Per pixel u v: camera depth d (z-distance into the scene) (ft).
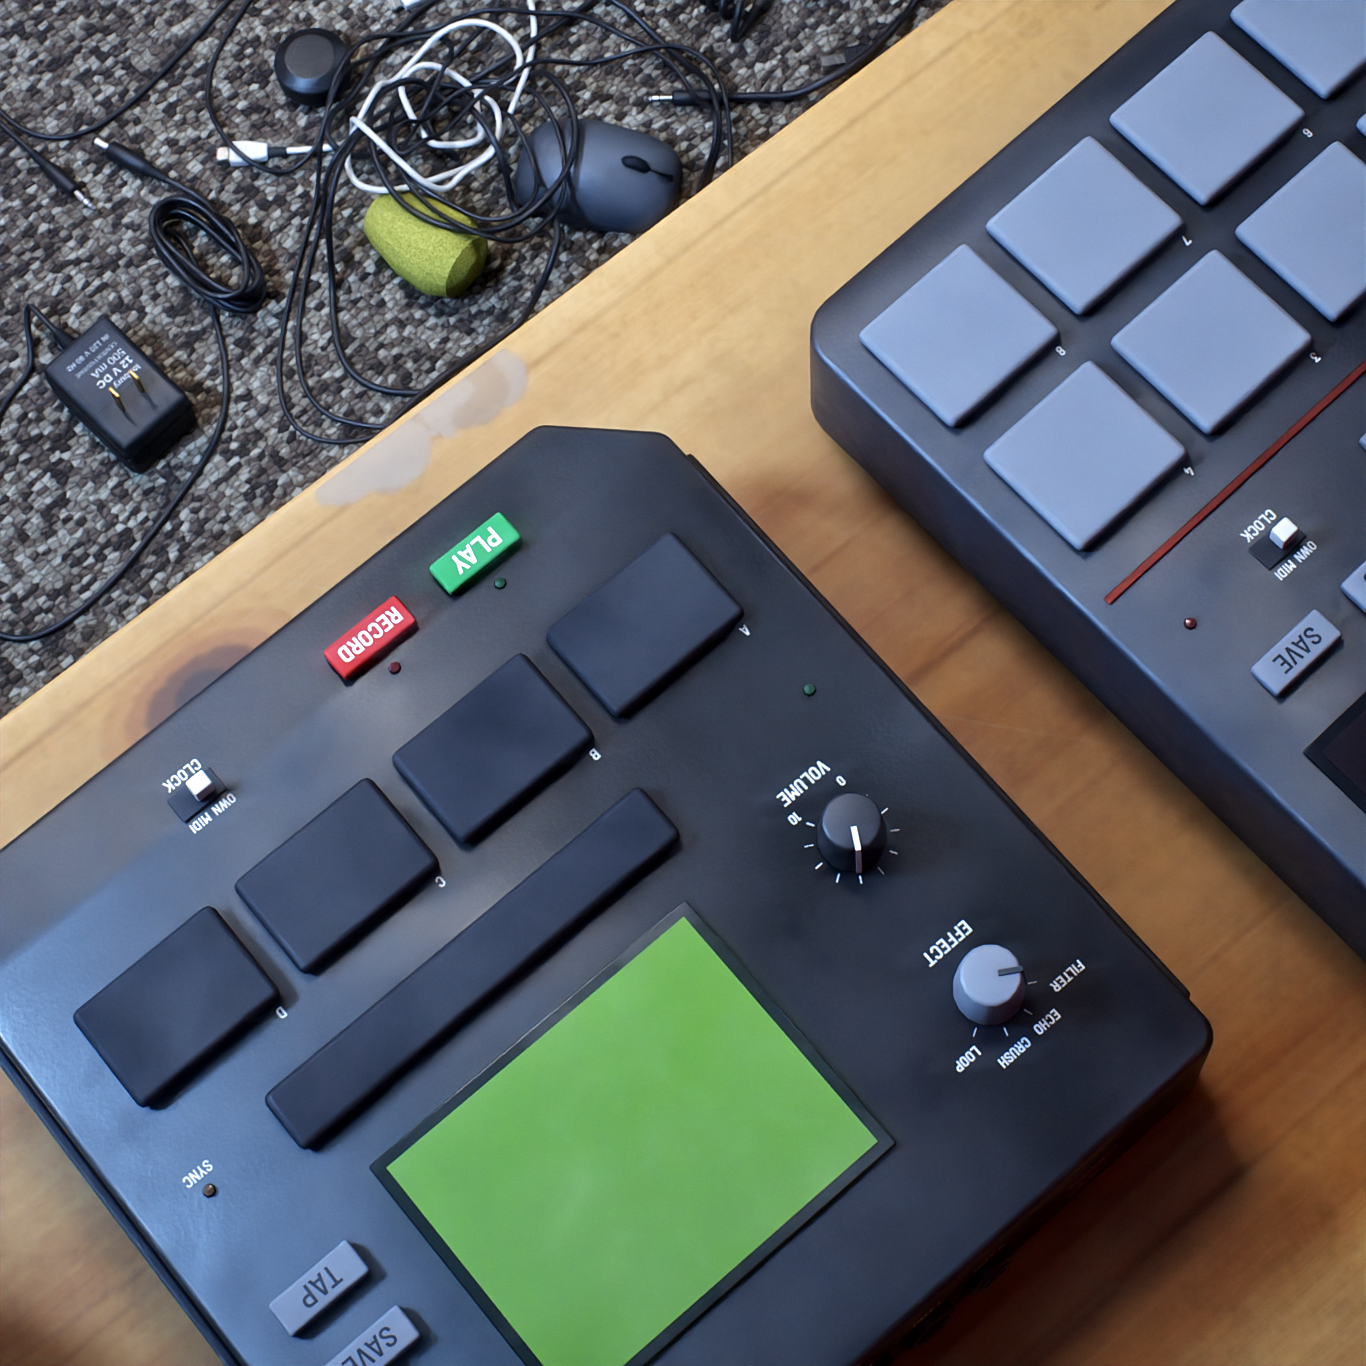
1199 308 2.637
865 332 2.646
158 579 5.246
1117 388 2.614
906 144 2.900
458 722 2.531
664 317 2.845
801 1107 2.407
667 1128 2.406
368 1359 2.345
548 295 5.411
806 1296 2.357
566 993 2.456
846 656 2.551
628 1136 2.405
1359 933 2.533
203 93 5.603
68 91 5.619
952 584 2.731
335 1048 2.434
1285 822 2.499
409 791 2.526
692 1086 2.418
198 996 2.455
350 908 2.476
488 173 5.510
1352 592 2.537
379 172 5.366
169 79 5.618
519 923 2.464
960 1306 2.495
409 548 2.608
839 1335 2.344
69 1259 2.546
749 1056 2.424
